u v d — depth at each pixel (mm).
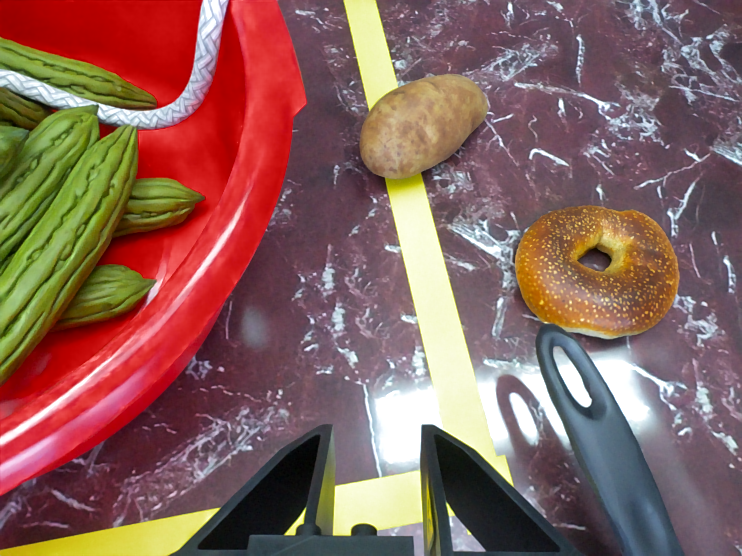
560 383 317
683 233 421
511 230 417
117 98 412
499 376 370
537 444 353
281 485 136
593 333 372
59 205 329
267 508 134
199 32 310
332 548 84
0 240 327
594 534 332
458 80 410
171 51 407
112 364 220
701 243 418
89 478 335
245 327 378
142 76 444
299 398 359
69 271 323
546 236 383
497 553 113
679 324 390
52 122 352
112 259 391
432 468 125
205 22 306
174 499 332
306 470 144
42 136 345
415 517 332
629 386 371
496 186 433
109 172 346
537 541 120
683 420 363
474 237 414
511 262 406
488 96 471
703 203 433
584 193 433
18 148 323
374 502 335
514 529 126
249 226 253
